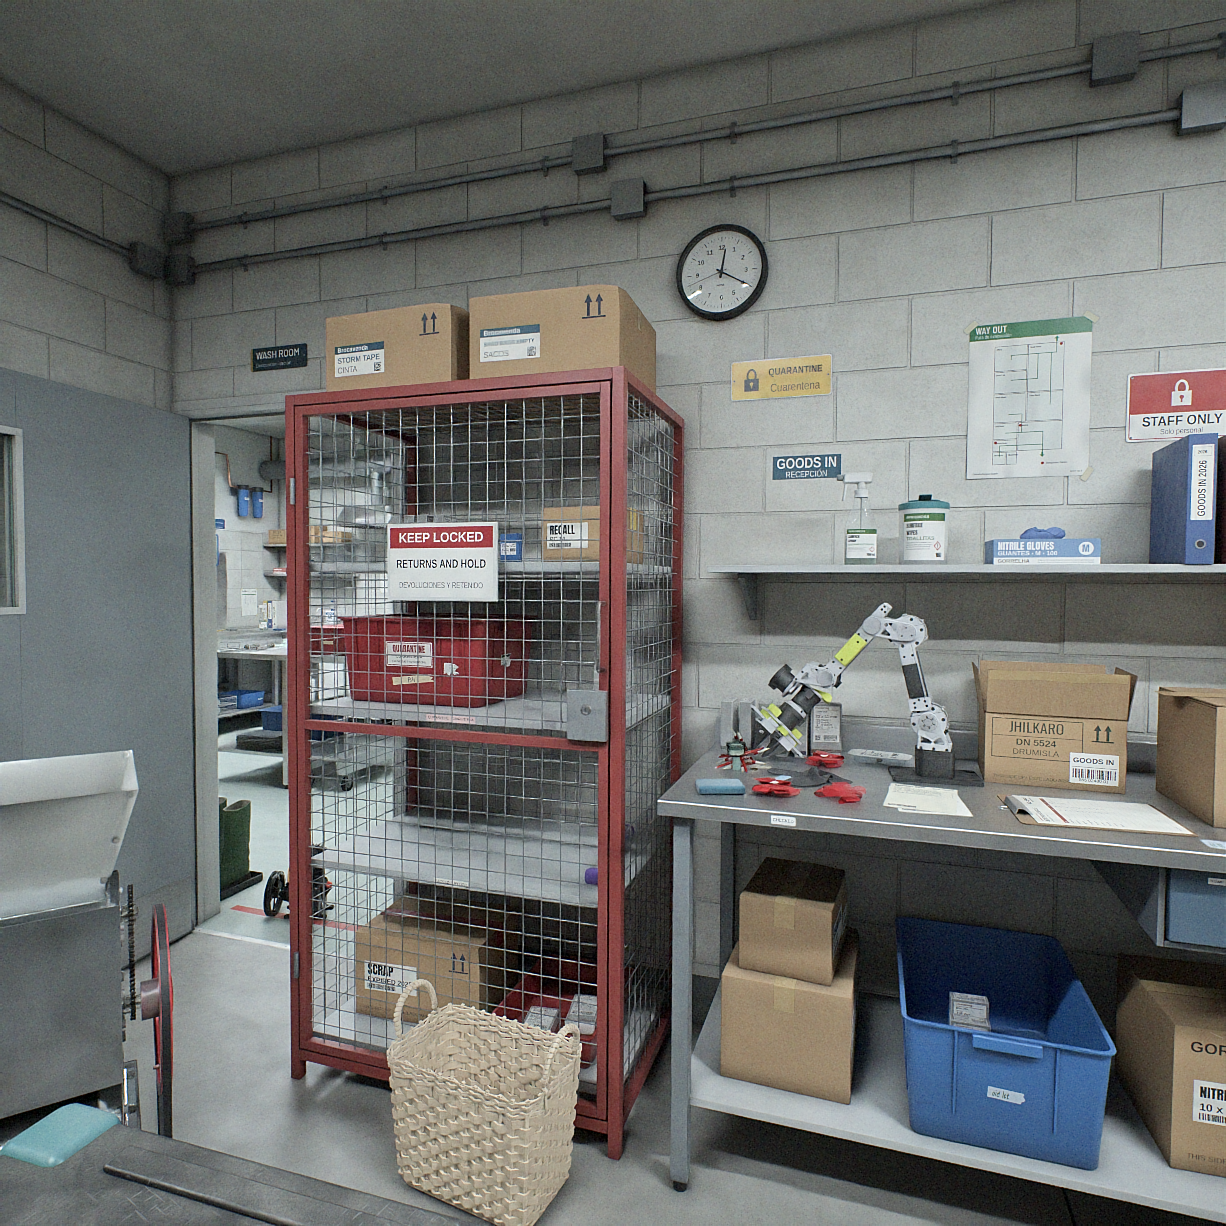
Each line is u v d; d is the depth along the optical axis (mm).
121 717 2765
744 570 2092
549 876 2075
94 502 2651
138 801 2839
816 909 1808
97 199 2763
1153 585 2042
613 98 2466
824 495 2299
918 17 2166
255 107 2595
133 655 2809
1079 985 1795
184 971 2788
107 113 2633
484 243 2624
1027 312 2116
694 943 2470
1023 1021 2057
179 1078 2187
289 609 2142
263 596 8366
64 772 1535
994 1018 2079
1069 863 2125
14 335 2504
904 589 2240
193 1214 469
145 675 2860
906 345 2215
